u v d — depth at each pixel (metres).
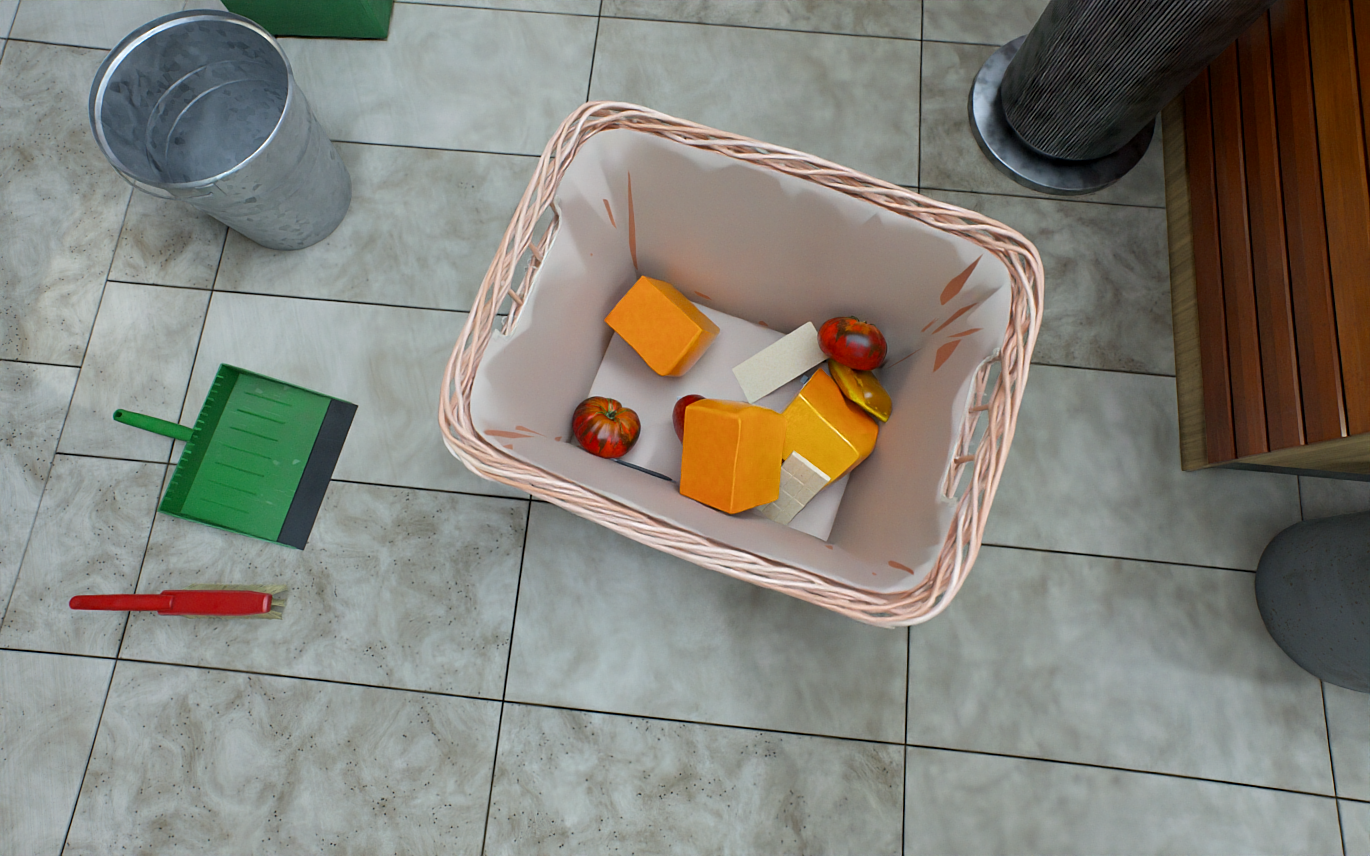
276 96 1.110
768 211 0.865
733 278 1.008
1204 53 0.913
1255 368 0.942
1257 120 0.982
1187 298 1.095
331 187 1.116
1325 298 0.850
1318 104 0.890
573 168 0.818
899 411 0.947
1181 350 1.097
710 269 1.008
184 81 1.047
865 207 0.800
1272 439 0.904
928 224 0.793
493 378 0.794
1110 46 0.934
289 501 1.079
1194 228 1.084
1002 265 0.776
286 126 0.954
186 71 1.037
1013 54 1.211
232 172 0.920
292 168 1.006
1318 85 0.893
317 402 1.113
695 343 0.968
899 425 0.930
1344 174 0.843
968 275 0.822
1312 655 0.963
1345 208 0.837
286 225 1.092
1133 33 0.902
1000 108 1.189
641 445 1.062
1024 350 0.748
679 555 0.707
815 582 0.707
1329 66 0.881
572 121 0.796
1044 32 1.029
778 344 1.052
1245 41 1.022
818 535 1.030
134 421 1.054
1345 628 0.891
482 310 0.759
